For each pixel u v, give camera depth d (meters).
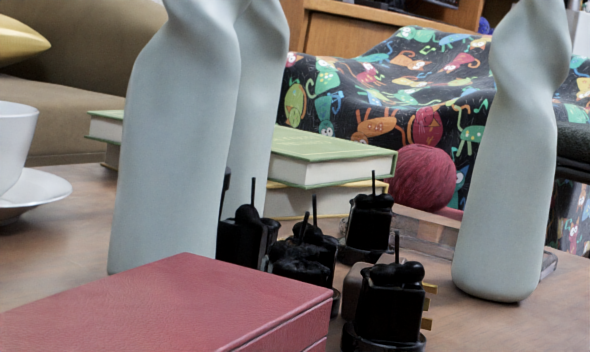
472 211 0.531
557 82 0.516
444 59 2.113
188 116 0.401
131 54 1.228
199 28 0.385
